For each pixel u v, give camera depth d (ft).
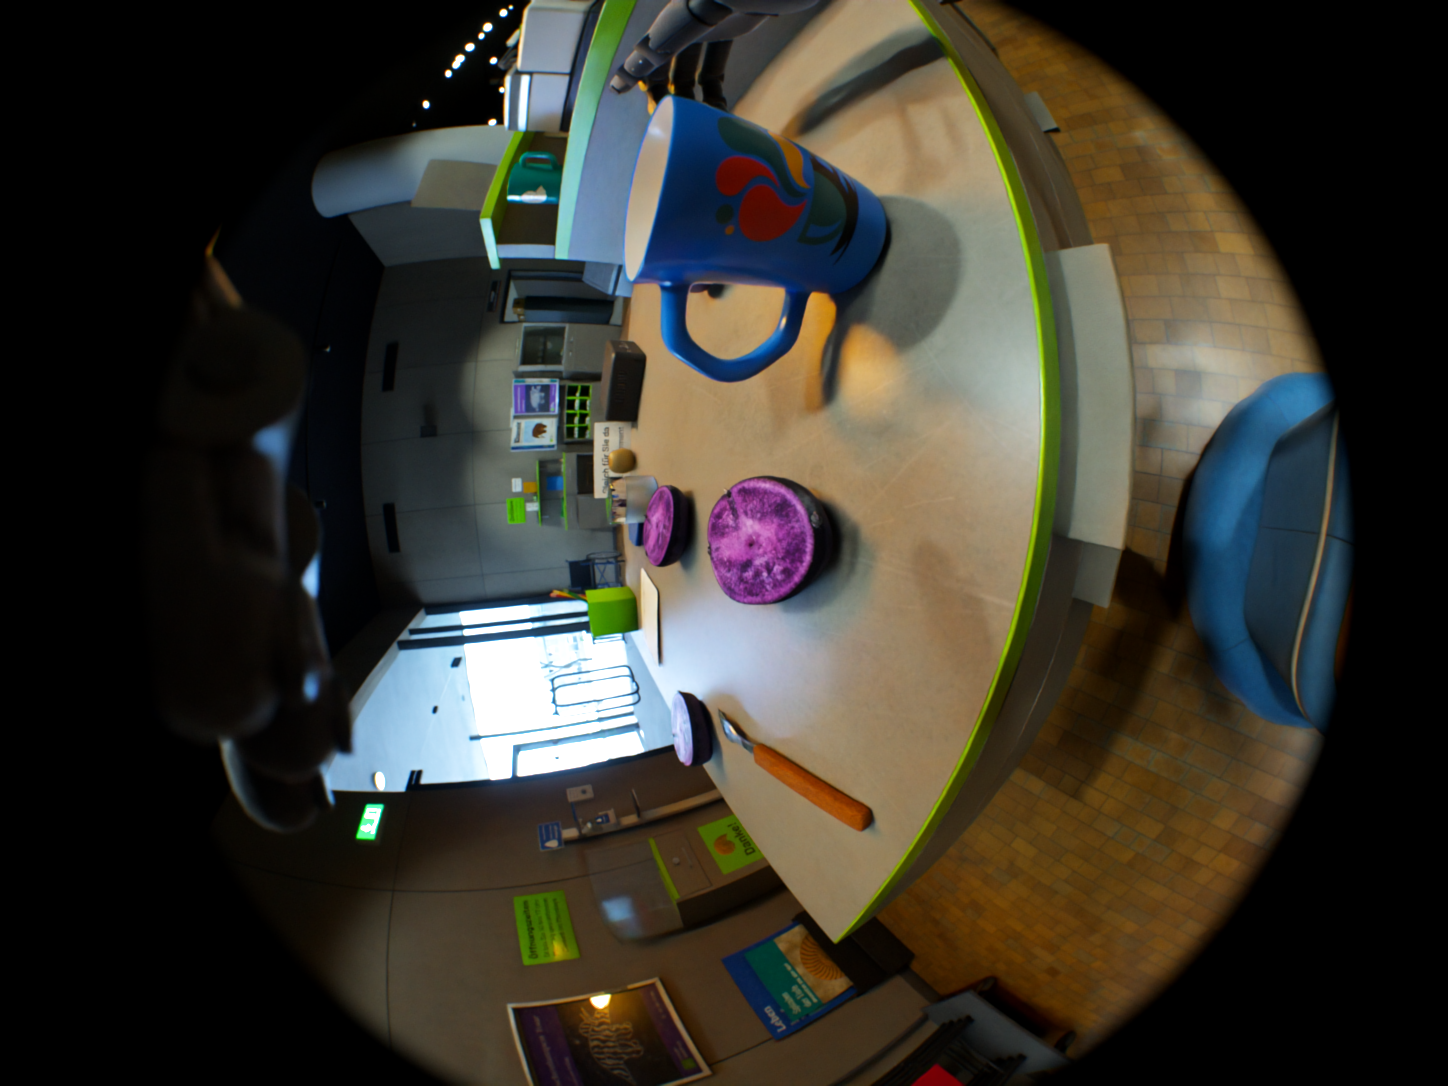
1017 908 1.565
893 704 0.494
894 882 0.517
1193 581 0.828
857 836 0.555
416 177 3.923
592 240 1.582
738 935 3.381
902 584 0.475
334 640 8.165
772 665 0.814
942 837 0.594
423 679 12.492
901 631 0.480
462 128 3.459
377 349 9.909
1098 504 0.286
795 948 2.990
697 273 0.372
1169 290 0.671
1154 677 1.155
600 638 19.637
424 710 11.703
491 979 1.643
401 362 10.958
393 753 7.853
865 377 0.488
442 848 3.622
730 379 0.542
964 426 0.360
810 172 0.265
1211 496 0.662
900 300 0.397
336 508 9.048
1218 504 0.618
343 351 7.587
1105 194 0.684
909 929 2.659
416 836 3.574
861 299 0.459
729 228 0.298
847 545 0.570
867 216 0.332
